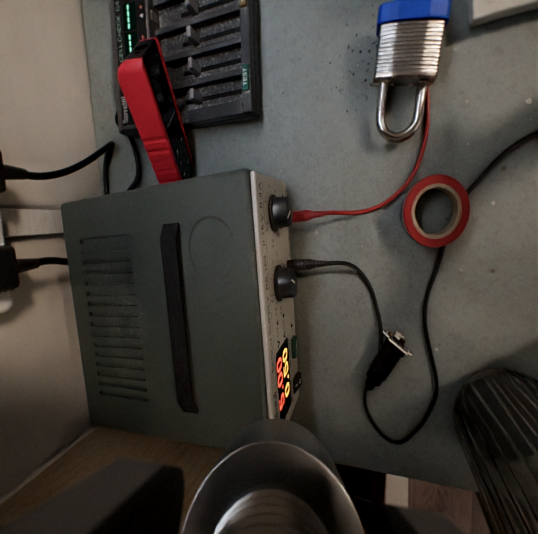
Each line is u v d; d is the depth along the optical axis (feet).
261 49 1.003
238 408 0.808
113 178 1.291
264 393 0.780
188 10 0.981
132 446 1.138
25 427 1.072
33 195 1.112
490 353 0.874
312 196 1.002
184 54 1.010
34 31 1.121
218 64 1.004
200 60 1.026
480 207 0.841
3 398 1.008
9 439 1.023
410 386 0.963
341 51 0.918
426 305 0.909
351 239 0.974
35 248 1.116
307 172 0.998
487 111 0.809
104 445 1.155
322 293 1.029
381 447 1.019
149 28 1.017
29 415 1.086
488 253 0.847
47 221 1.120
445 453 0.950
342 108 0.937
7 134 1.033
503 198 0.820
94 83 1.267
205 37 1.008
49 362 1.158
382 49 0.801
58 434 1.187
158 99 0.870
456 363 0.908
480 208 0.841
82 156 1.309
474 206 0.845
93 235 0.920
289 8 0.957
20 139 1.072
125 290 0.900
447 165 0.856
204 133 1.114
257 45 0.984
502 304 0.849
